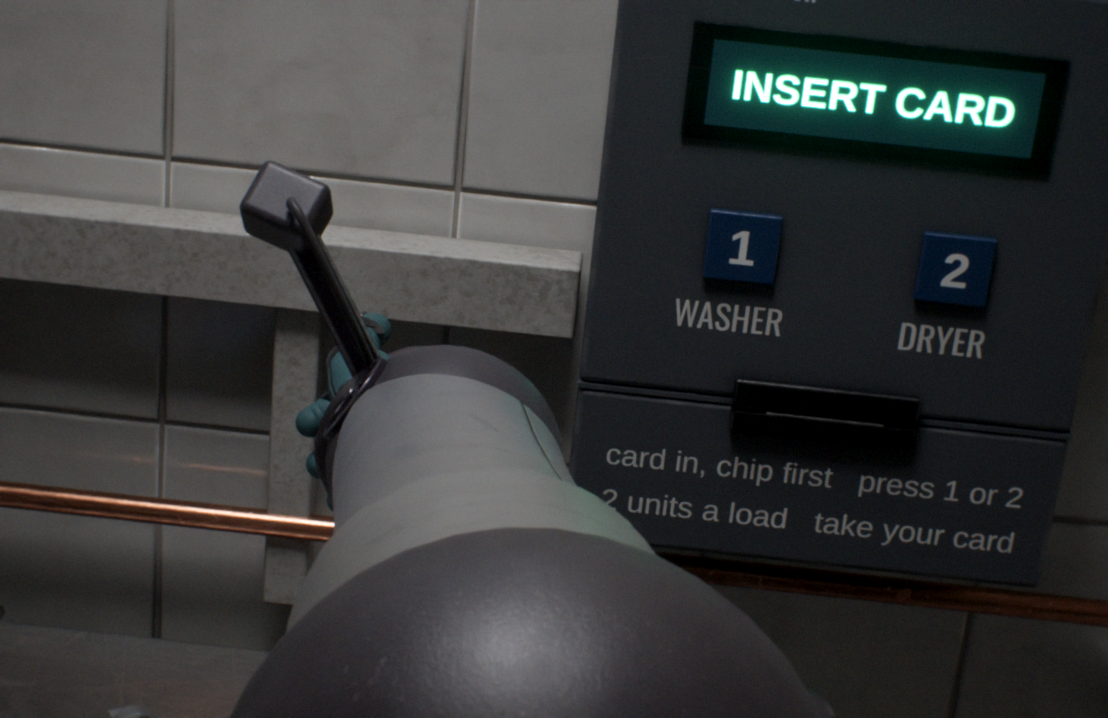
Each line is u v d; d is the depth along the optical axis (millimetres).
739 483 995
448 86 1038
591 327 969
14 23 1037
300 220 675
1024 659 1142
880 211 940
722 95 921
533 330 1046
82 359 1104
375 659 281
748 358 970
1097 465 1096
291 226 683
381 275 1039
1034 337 959
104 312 1094
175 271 1044
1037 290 950
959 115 919
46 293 1091
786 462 989
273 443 1086
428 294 1041
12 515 1142
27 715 1016
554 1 1019
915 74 913
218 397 1108
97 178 1066
